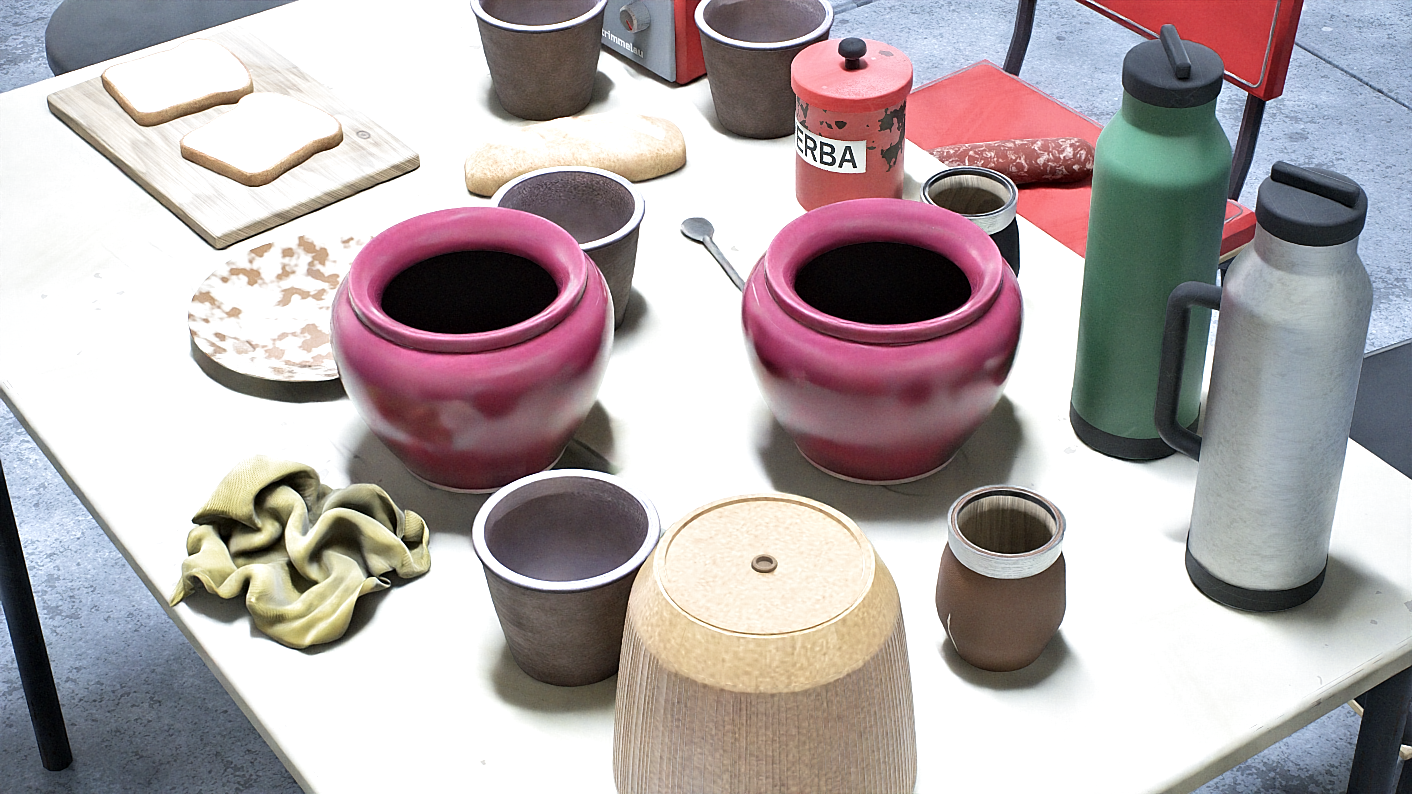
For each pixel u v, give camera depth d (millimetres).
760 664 1385
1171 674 1591
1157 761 1529
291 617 1623
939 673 1595
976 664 1591
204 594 1667
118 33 2546
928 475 1750
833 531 1457
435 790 1518
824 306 1816
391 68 2237
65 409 1835
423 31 2292
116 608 2764
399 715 1571
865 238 1763
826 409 1668
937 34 3792
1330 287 1490
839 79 1964
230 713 2627
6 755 2582
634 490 1588
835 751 1420
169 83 2163
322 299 1936
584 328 1677
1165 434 1648
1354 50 3733
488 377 1640
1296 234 1471
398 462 1778
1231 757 1543
